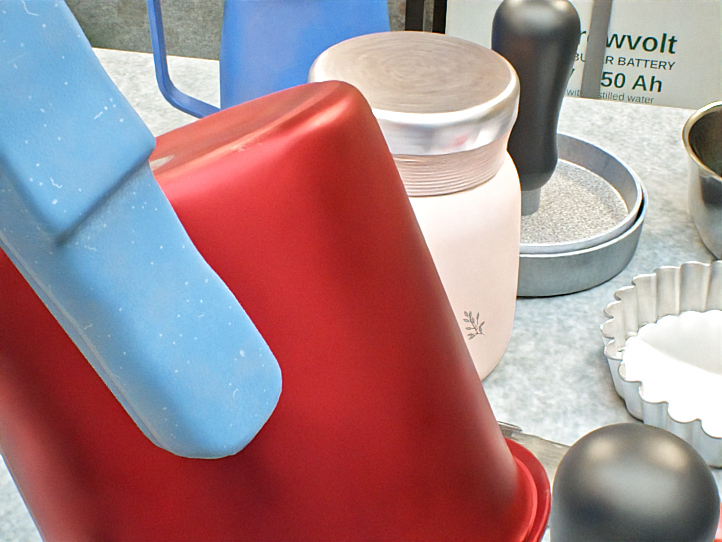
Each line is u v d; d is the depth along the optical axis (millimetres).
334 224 168
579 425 448
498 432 200
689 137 548
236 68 551
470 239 416
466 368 192
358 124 178
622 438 267
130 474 165
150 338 137
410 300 179
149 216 138
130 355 137
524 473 211
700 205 536
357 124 178
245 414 146
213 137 202
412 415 175
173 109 662
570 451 273
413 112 392
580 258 507
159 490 165
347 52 432
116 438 164
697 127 562
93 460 166
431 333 182
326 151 169
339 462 168
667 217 577
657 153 633
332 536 168
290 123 168
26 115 125
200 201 158
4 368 167
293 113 171
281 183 163
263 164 162
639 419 450
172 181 158
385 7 555
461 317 431
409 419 175
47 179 126
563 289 515
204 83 692
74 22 130
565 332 497
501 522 188
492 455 192
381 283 174
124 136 133
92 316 135
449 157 400
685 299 508
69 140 128
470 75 417
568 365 478
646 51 1932
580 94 1994
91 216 131
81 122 130
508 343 490
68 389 163
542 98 508
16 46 124
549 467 405
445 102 399
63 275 132
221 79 570
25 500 184
